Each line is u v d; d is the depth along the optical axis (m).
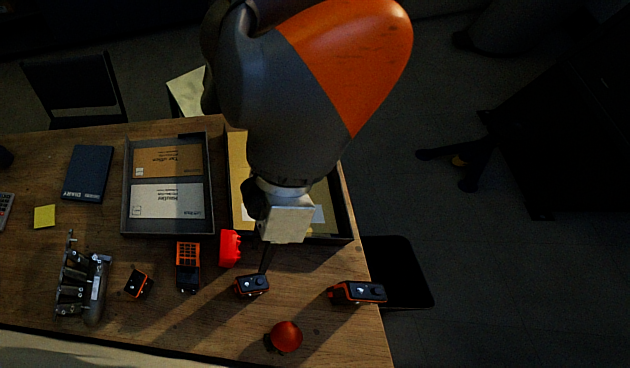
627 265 1.058
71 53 2.517
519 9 1.299
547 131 1.128
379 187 1.398
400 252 1.098
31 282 0.960
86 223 0.985
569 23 1.408
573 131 1.049
